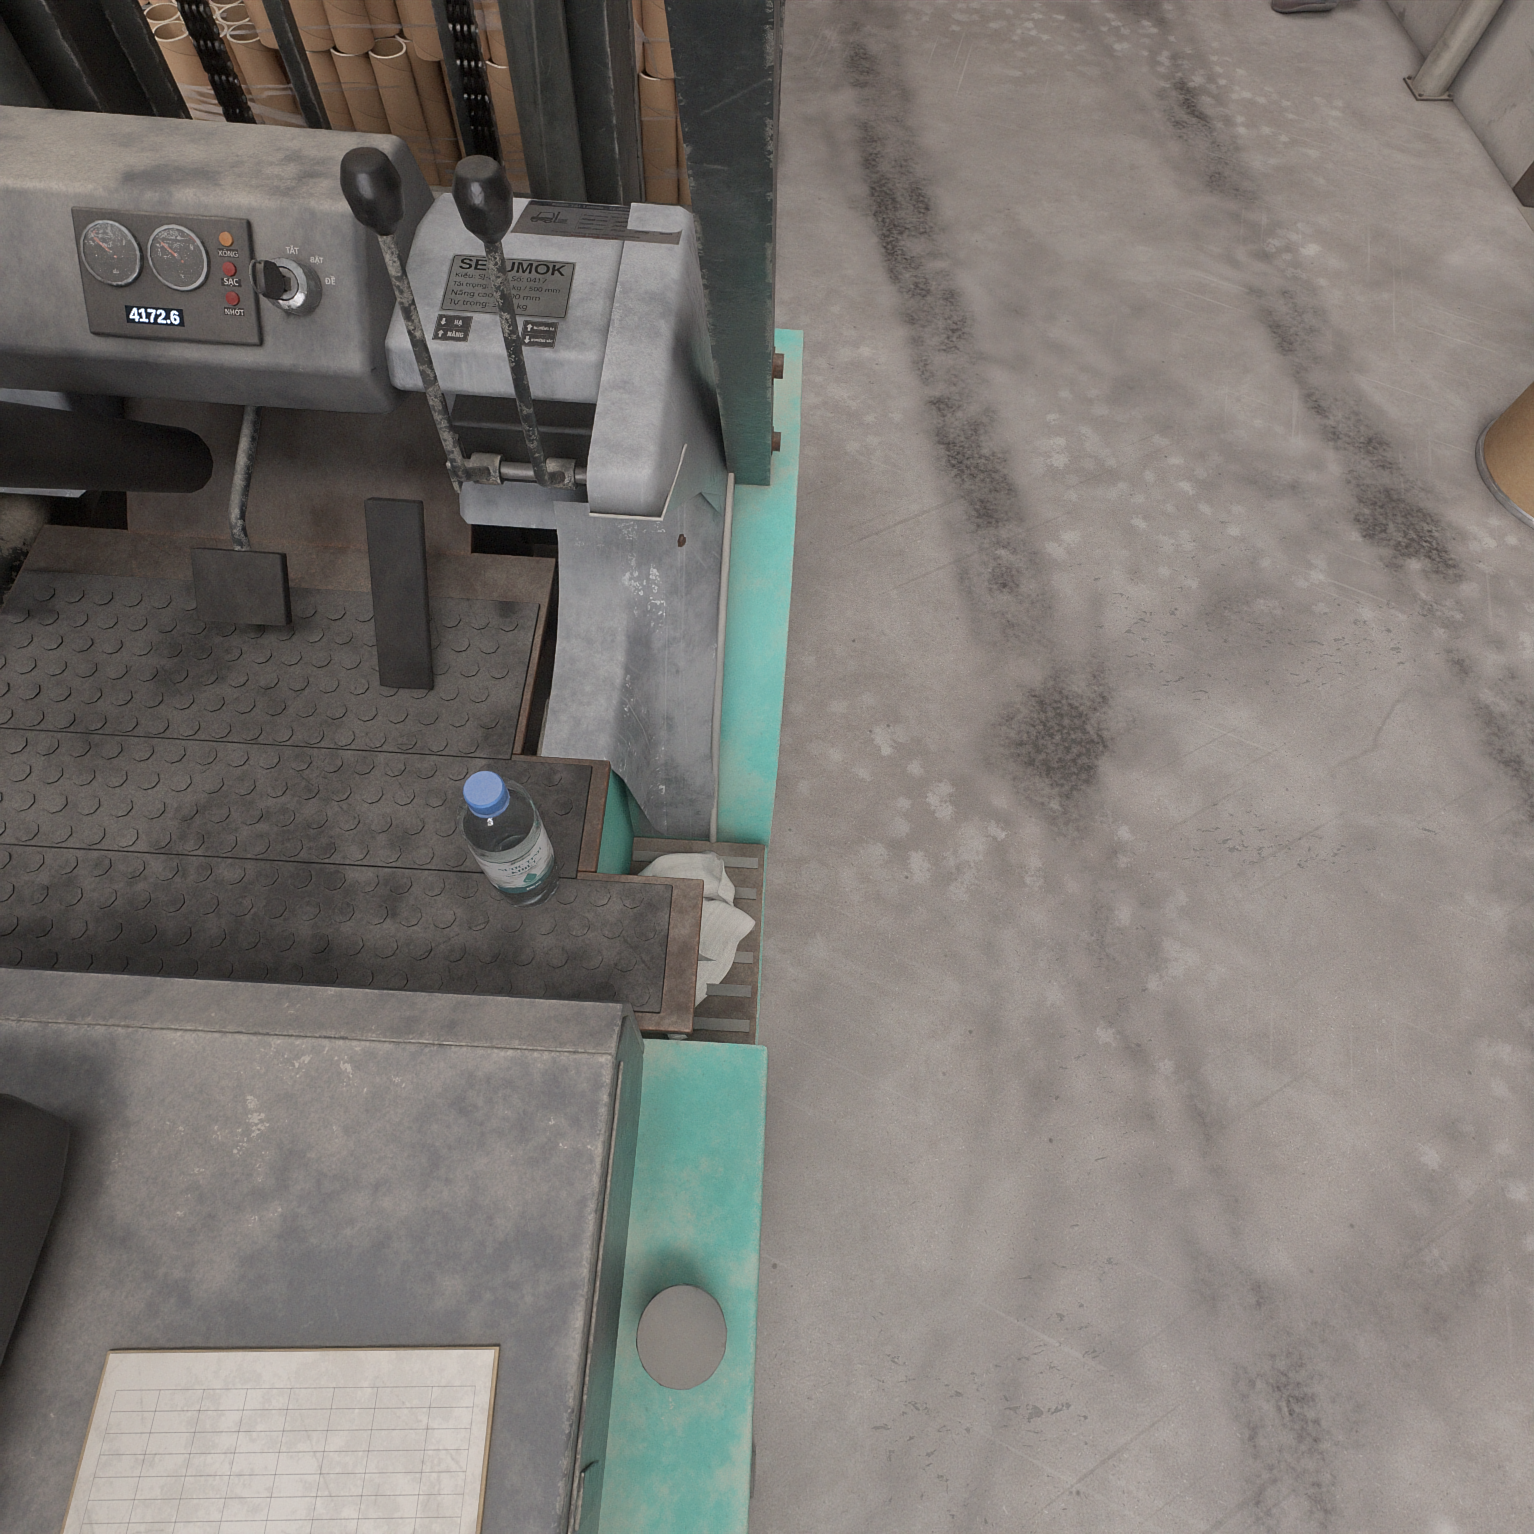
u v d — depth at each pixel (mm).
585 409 938
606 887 934
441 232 862
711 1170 841
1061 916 1663
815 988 1586
